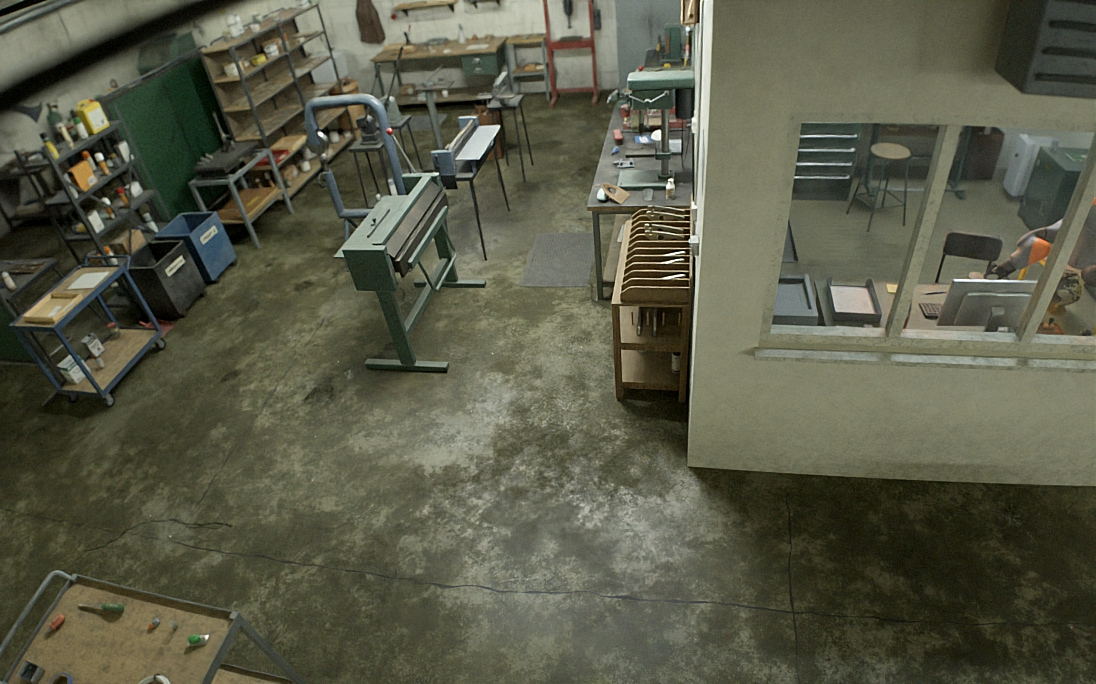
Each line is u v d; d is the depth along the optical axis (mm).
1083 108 1989
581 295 5089
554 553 3289
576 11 8438
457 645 2950
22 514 3814
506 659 2875
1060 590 2761
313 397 4449
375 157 7921
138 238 5523
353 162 7875
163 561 3459
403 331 4331
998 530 3069
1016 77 1735
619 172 4832
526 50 8911
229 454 4088
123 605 2284
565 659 2848
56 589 3342
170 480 3952
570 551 3288
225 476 3939
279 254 6181
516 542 3364
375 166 7685
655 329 3878
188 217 5898
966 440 3125
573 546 3310
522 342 4693
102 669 2098
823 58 2090
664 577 3118
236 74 6188
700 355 3072
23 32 7585
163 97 5956
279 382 4620
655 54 7484
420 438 4033
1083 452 3030
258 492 3810
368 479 3810
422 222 4392
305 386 4555
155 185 5959
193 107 6384
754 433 3364
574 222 6049
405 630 3032
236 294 5676
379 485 3765
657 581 3105
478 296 5231
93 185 5001
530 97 9122
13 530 3710
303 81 7765
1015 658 2560
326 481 3830
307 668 2913
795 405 3178
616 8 7905
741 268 2707
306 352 4874
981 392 2904
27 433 4455
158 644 2172
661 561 3189
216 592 3277
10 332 4541
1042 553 2928
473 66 8477
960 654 2622
